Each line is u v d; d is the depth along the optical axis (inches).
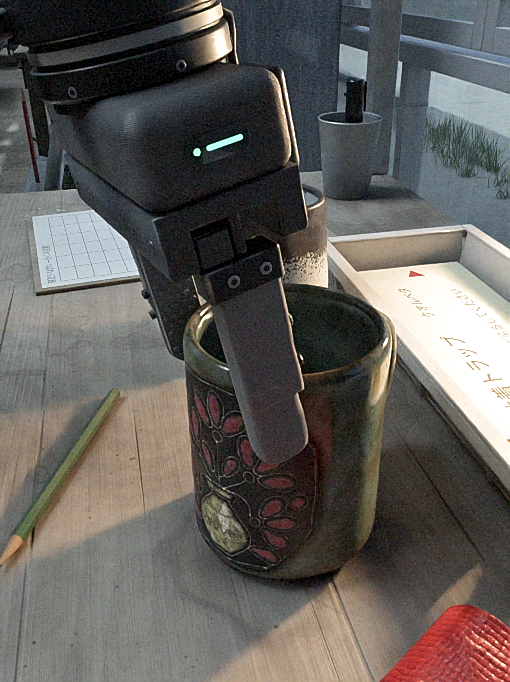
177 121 6.76
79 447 14.96
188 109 6.78
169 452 15.16
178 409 16.63
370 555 12.46
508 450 12.92
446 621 9.49
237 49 81.90
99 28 7.09
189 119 6.80
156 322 20.70
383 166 34.75
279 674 10.39
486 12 43.47
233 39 8.83
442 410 16.19
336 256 21.58
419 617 11.26
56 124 9.81
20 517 13.42
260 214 8.23
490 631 9.01
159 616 11.34
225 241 7.57
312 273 18.10
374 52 32.11
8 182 154.32
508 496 13.68
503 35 41.88
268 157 7.36
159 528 13.12
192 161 6.96
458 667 8.71
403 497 13.80
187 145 6.87
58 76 7.52
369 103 33.45
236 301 7.95
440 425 15.93
